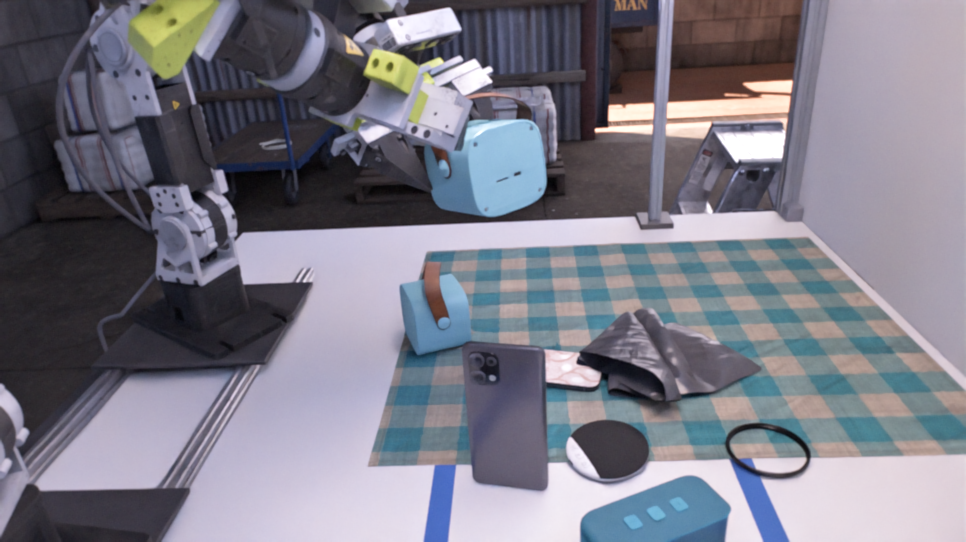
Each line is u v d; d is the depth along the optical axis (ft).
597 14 15.619
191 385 2.839
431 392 2.689
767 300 3.198
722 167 6.811
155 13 1.345
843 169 3.505
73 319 9.261
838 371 2.657
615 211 11.750
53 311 9.517
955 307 2.632
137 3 2.409
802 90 3.802
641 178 13.281
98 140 12.592
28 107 13.062
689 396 2.568
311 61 1.492
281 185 14.243
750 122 6.602
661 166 3.955
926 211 2.798
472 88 2.283
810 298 3.192
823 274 3.405
